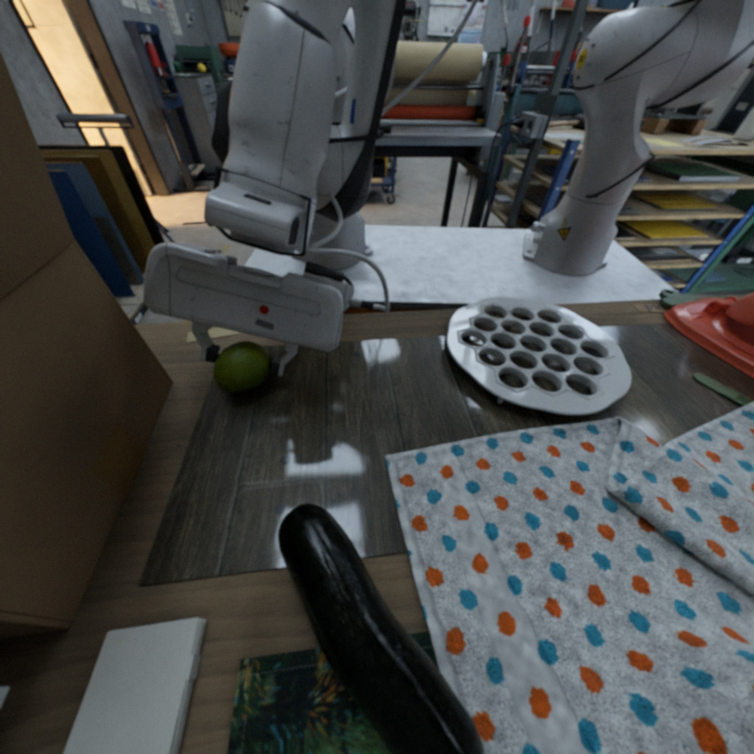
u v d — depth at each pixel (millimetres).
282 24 231
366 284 630
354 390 378
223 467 304
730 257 2062
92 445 252
